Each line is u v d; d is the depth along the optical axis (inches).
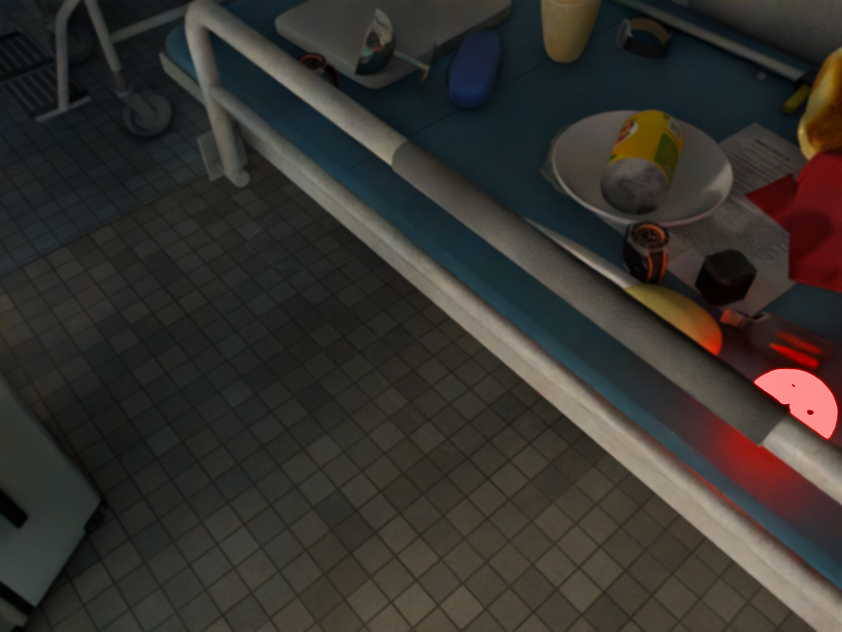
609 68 41.10
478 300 27.18
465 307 27.41
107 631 42.99
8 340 57.03
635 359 28.25
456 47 42.59
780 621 42.75
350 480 48.98
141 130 71.68
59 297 59.82
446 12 43.53
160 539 46.54
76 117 75.45
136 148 72.01
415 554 45.66
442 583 44.48
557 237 30.66
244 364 55.22
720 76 40.43
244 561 45.54
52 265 62.15
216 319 58.09
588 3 38.09
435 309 58.40
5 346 56.66
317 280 60.59
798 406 23.62
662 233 29.34
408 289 59.80
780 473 25.08
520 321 29.65
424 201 34.24
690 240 32.32
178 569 45.29
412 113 38.68
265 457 50.17
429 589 44.26
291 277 60.85
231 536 46.59
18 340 57.02
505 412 52.17
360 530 46.72
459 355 55.45
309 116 38.64
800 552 23.42
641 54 41.15
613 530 46.45
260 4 46.31
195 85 43.46
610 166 31.33
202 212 66.11
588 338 28.94
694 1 45.45
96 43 84.61
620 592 43.97
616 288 20.84
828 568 23.04
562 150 34.40
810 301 29.98
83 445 50.98
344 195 31.09
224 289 60.11
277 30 44.04
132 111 69.80
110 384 54.24
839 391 27.17
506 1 44.37
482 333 31.69
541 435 50.93
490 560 45.34
